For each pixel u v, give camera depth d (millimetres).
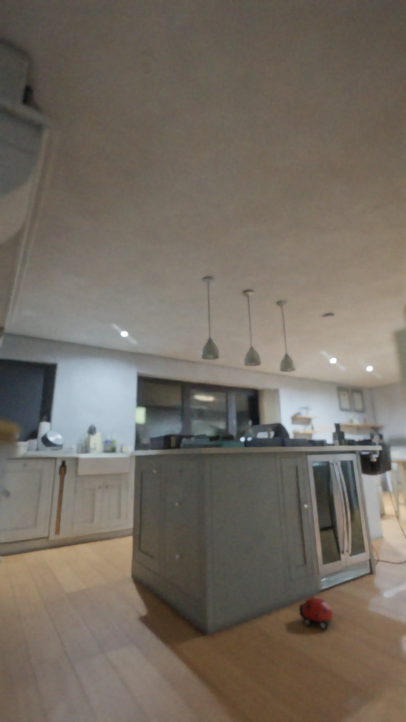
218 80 1397
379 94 1466
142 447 4996
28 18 1186
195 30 1230
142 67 1343
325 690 1275
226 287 3140
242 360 5625
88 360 4644
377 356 5571
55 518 3413
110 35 1239
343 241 2490
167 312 3661
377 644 1568
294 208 2141
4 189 1118
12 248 1746
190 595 1847
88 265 2726
